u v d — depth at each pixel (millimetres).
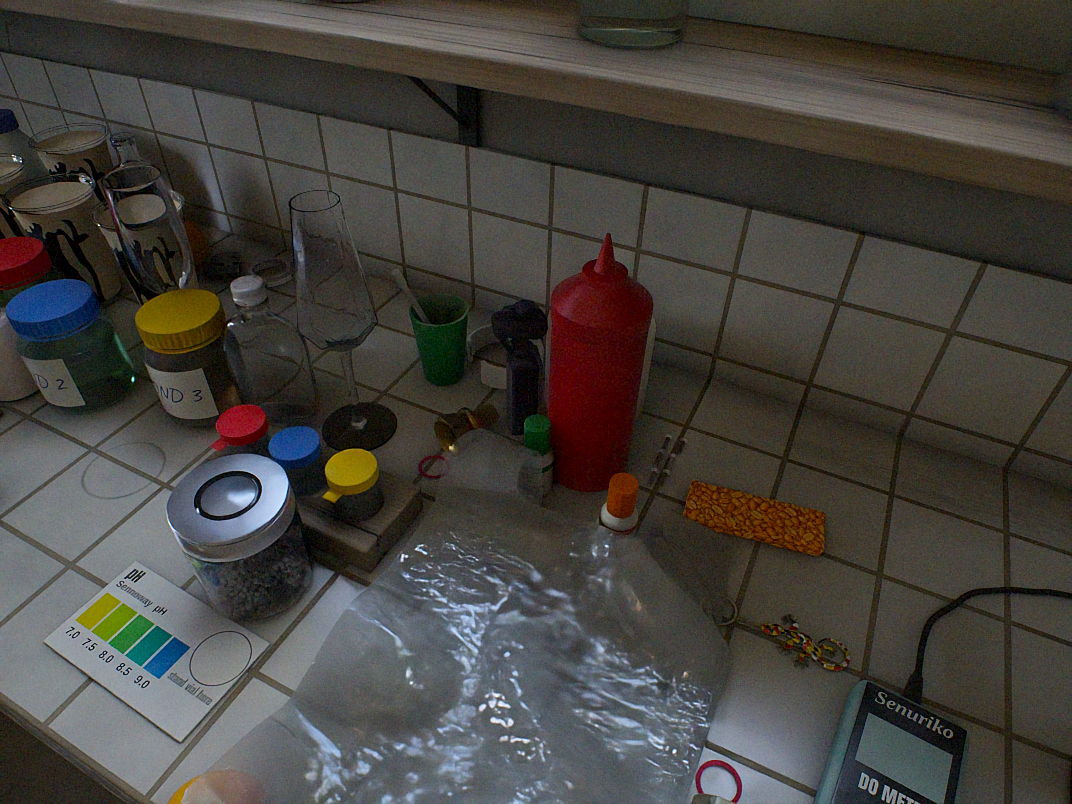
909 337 640
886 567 583
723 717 484
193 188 972
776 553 592
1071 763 461
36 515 602
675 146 644
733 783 451
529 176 720
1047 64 484
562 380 567
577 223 728
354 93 768
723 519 599
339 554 569
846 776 425
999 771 457
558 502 629
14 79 1010
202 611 533
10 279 704
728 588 564
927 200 574
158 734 464
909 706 460
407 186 800
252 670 501
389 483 601
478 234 795
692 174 652
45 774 1223
